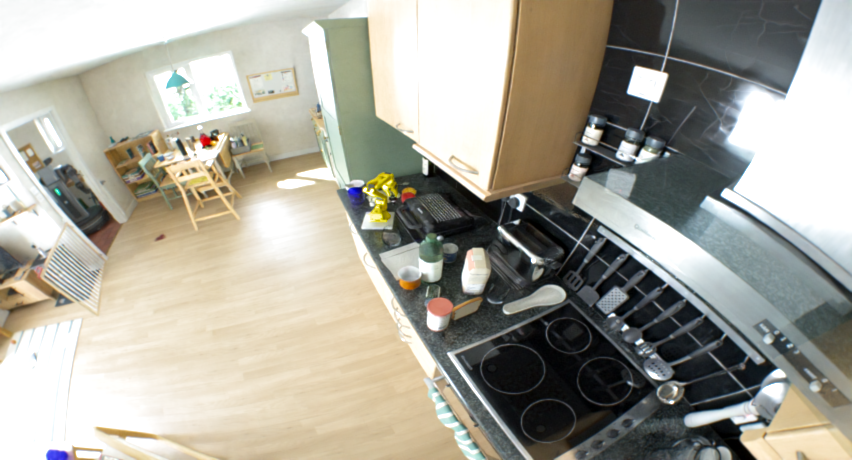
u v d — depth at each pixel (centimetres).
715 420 38.8
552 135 69.9
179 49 229.9
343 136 144.9
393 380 144.7
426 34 68.5
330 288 204.3
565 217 92.9
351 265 224.5
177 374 131.2
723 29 26.7
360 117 140.4
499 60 50.5
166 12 99.1
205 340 157.7
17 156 104.3
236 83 303.7
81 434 66.5
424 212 126.6
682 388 53.8
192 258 225.9
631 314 75.8
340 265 224.4
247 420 113.9
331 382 141.9
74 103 178.6
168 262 219.7
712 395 45.9
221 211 290.0
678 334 55.5
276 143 384.8
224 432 104.0
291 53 299.3
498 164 70.0
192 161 220.2
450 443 110.4
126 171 291.1
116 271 203.4
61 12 36.2
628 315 70.6
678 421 49.1
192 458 83.0
